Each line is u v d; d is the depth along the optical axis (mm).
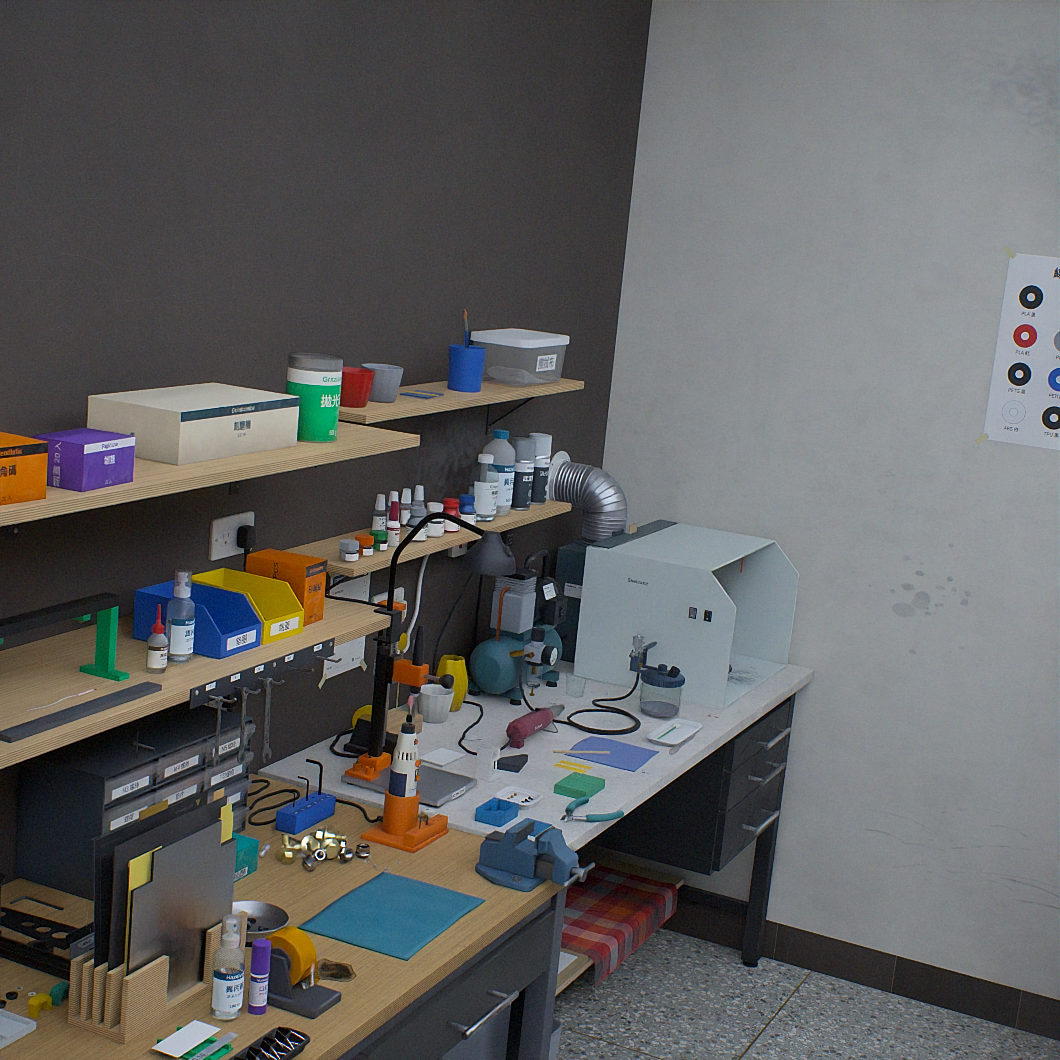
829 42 4084
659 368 4373
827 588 4263
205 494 2945
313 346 3165
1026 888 4151
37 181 2456
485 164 3633
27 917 2528
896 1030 4141
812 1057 3971
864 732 4271
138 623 2672
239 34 2812
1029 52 3897
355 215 3216
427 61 3352
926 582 4156
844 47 4070
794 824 4381
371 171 3240
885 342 4122
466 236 3613
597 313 4281
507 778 3310
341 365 2769
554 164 3924
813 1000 4254
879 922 4320
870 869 4312
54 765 2604
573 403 4244
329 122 3087
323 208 3117
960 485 4091
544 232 3938
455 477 3754
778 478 4279
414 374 3516
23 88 2401
